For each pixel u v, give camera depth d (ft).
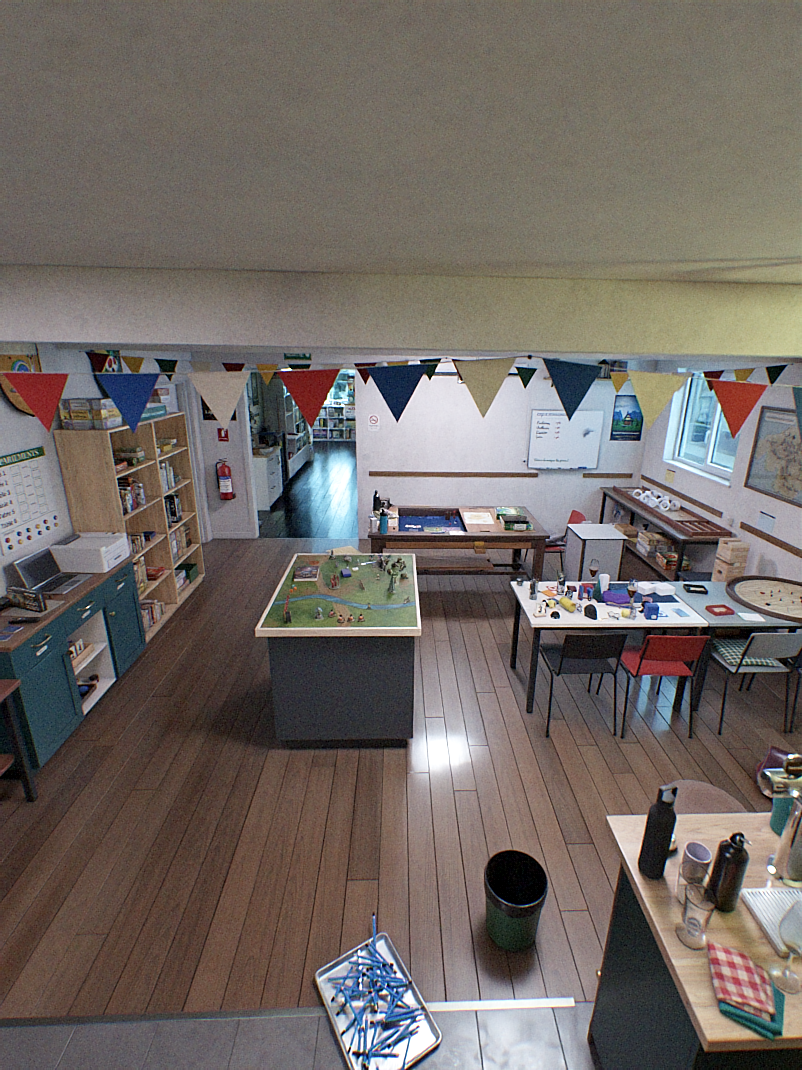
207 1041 6.366
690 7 1.054
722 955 4.411
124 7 1.085
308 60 1.266
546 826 9.394
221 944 7.417
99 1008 6.669
